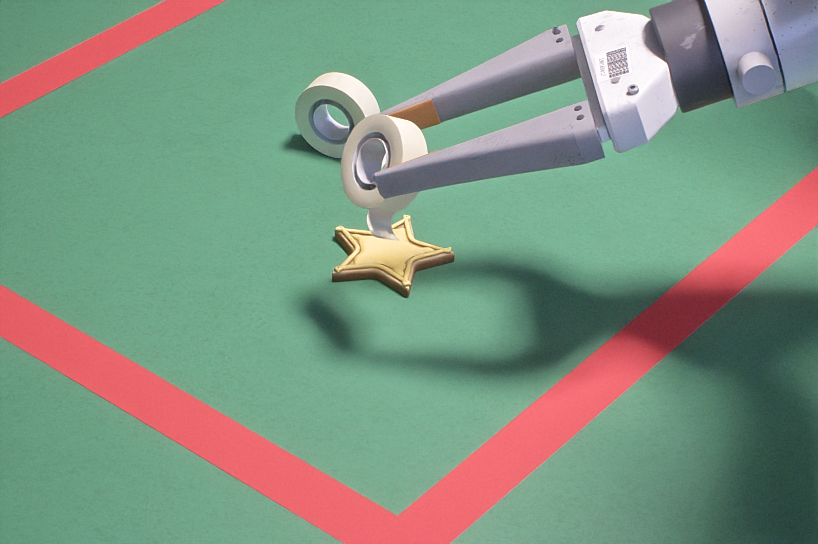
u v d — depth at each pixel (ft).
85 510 3.597
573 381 3.916
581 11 5.124
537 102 4.760
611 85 3.700
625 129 3.667
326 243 4.277
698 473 3.708
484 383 3.907
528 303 4.119
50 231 4.294
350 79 4.478
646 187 4.475
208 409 3.827
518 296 4.138
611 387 3.904
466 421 3.814
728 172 4.530
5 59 4.874
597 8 5.138
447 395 3.875
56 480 3.659
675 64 3.708
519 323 4.064
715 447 3.768
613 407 3.856
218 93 4.765
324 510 3.606
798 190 4.475
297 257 4.234
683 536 3.572
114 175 4.473
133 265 4.200
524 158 3.700
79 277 4.162
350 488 3.655
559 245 4.288
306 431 3.782
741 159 4.575
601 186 4.475
